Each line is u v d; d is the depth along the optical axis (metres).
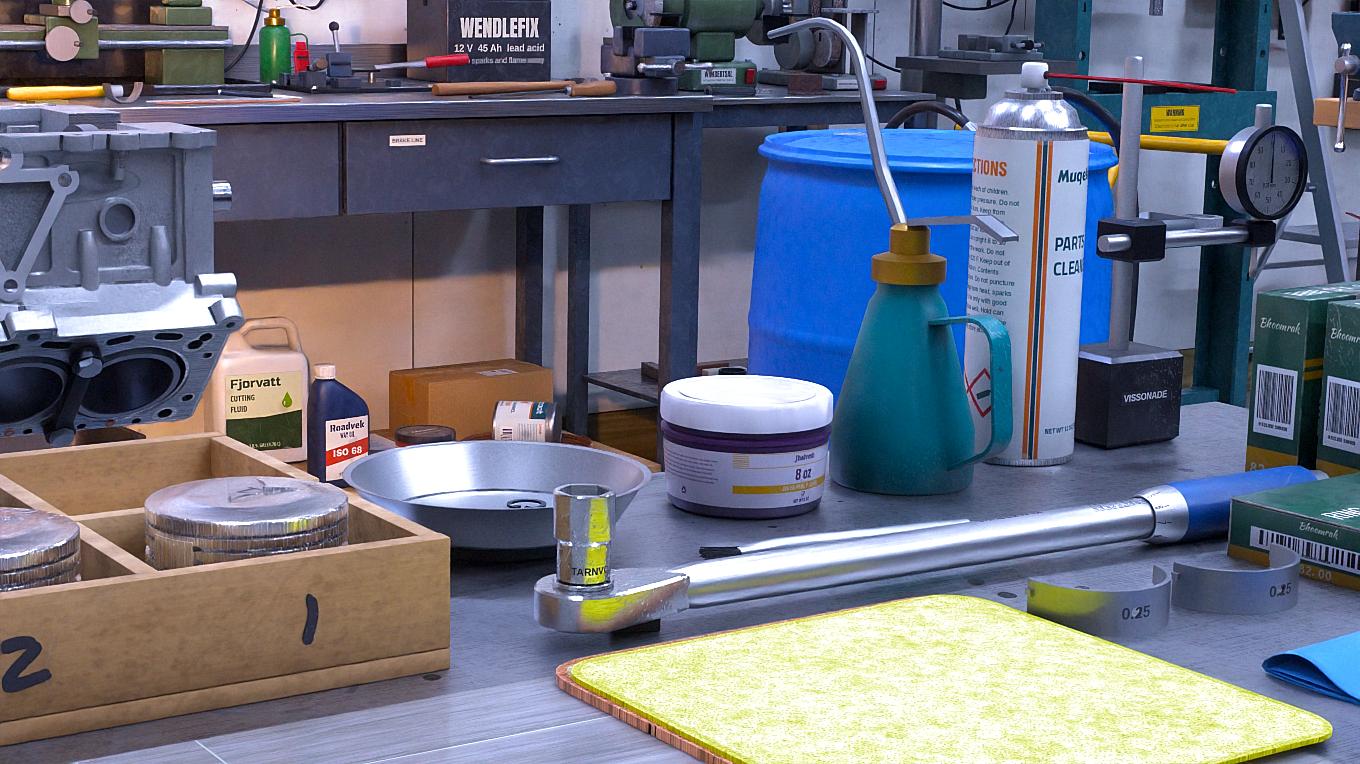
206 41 4.189
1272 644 0.988
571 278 5.015
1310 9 6.284
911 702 0.879
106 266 1.968
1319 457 1.243
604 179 4.309
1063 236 1.303
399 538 0.916
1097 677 0.914
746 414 1.168
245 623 0.876
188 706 0.868
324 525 0.915
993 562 1.112
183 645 0.863
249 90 4.135
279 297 4.725
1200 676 0.921
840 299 3.109
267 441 4.429
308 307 4.764
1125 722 0.861
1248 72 5.712
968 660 0.933
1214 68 5.753
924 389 1.242
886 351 1.245
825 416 1.193
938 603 1.014
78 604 0.837
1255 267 1.432
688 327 4.483
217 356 2.022
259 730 0.851
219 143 3.874
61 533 0.873
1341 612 1.039
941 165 3.039
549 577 0.981
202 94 4.091
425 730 0.855
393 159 4.059
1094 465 1.331
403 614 0.914
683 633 0.986
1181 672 0.925
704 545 1.133
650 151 4.355
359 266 4.814
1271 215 1.418
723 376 1.249
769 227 3.221
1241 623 1.018
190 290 1.995
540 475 1.185
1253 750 0.834
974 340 1.328
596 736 0.852
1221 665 0.957
